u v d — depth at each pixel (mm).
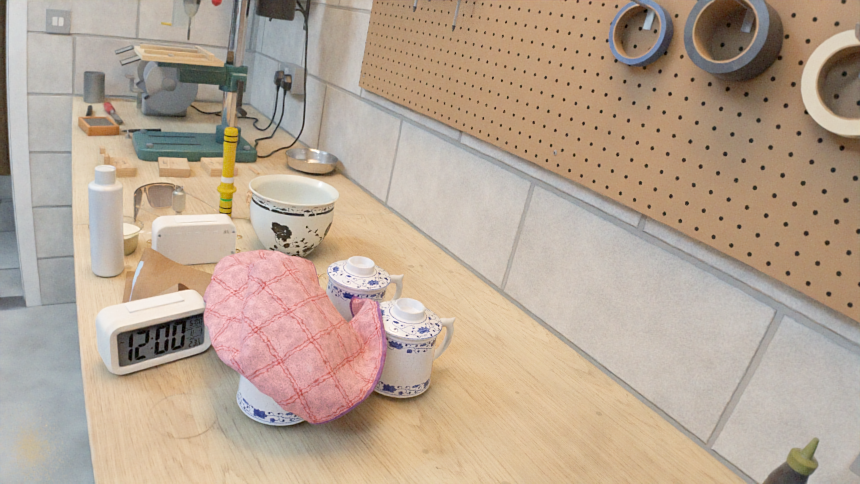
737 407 641
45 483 1337
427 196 1186
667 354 725
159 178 1202
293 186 1022
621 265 783
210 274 800
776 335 597
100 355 588
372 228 1177
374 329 628
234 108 1424
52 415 1569
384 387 648
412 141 1221
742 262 630
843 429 531
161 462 492
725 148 616
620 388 779
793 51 536
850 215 502
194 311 624
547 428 663
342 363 556
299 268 638
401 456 572
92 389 557
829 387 545
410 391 654
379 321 630
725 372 654
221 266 630
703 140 639
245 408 568
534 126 877
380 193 1354
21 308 2017
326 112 1592
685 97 654
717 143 624
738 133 600
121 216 755
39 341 1871
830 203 519
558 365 807
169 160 1267
